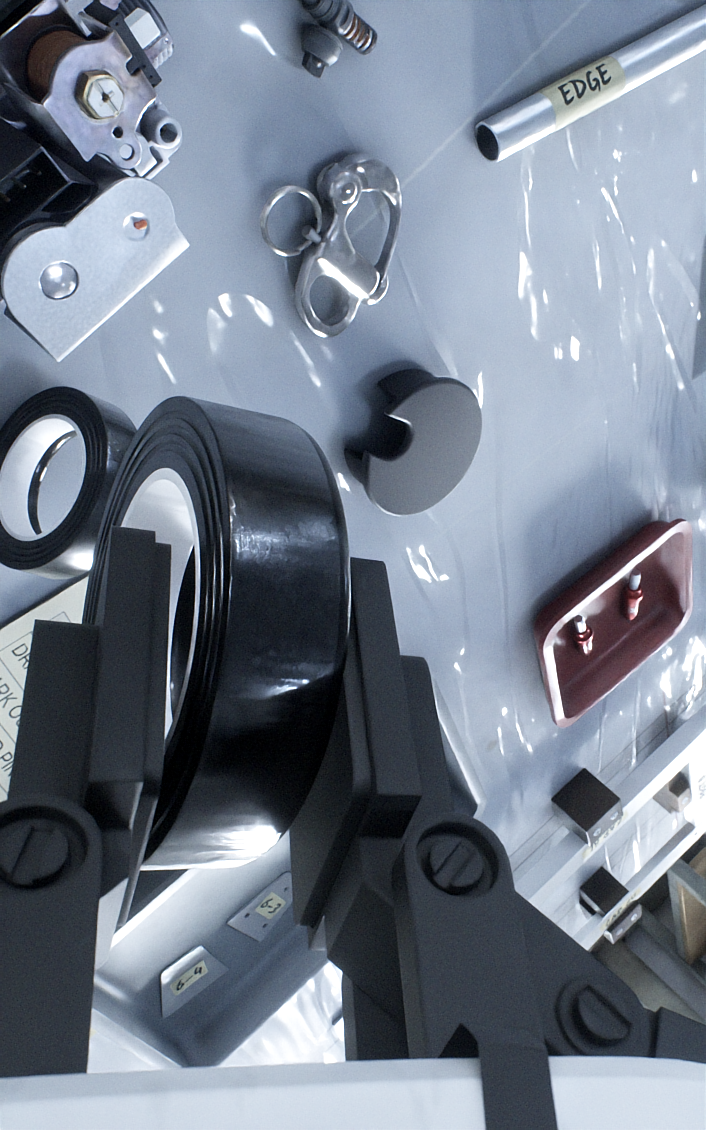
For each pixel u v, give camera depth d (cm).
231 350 43.7
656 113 52.9
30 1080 8.3
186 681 13.5
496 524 61.2
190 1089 8.3
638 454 67.1
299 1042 76.9
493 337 53.2
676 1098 9.5
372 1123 8.5
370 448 51.5
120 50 28.7
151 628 12.8
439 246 48.0
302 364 46.4
